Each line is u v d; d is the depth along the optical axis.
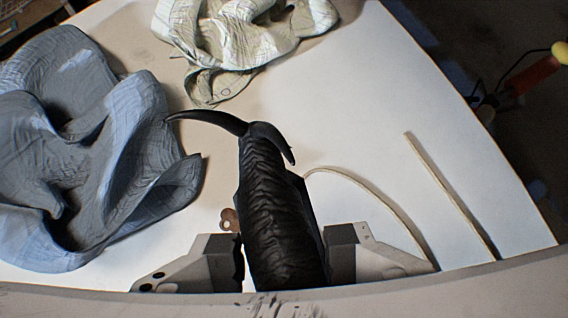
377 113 0.342
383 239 0.292
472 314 0.054
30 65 0.335
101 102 0.306
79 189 0.288
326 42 0.382
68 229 0.258
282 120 0.347
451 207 0.298
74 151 0.299
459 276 0.066
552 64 0.524
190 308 0.065
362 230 0.110
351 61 0.369
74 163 0.295
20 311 0.060
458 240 0.285
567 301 0.050
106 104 0.305
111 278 0.295
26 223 0.229
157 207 0.300
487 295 0.058
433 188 0.306
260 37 0.347
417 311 0.058
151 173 0.308
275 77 0.368
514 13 1.472
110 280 0.294
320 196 0.313
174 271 0.093
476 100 0.518
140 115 0.297
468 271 0.067
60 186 0.279
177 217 0.315
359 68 0.365
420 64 0.362
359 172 0.319
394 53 0.370
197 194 0.323
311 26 0.380
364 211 0.304
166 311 0.064
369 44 0.377
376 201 0.307
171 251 0.302
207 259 0.104
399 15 1.491
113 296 0.069
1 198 0.239
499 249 0.277
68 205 0.262
